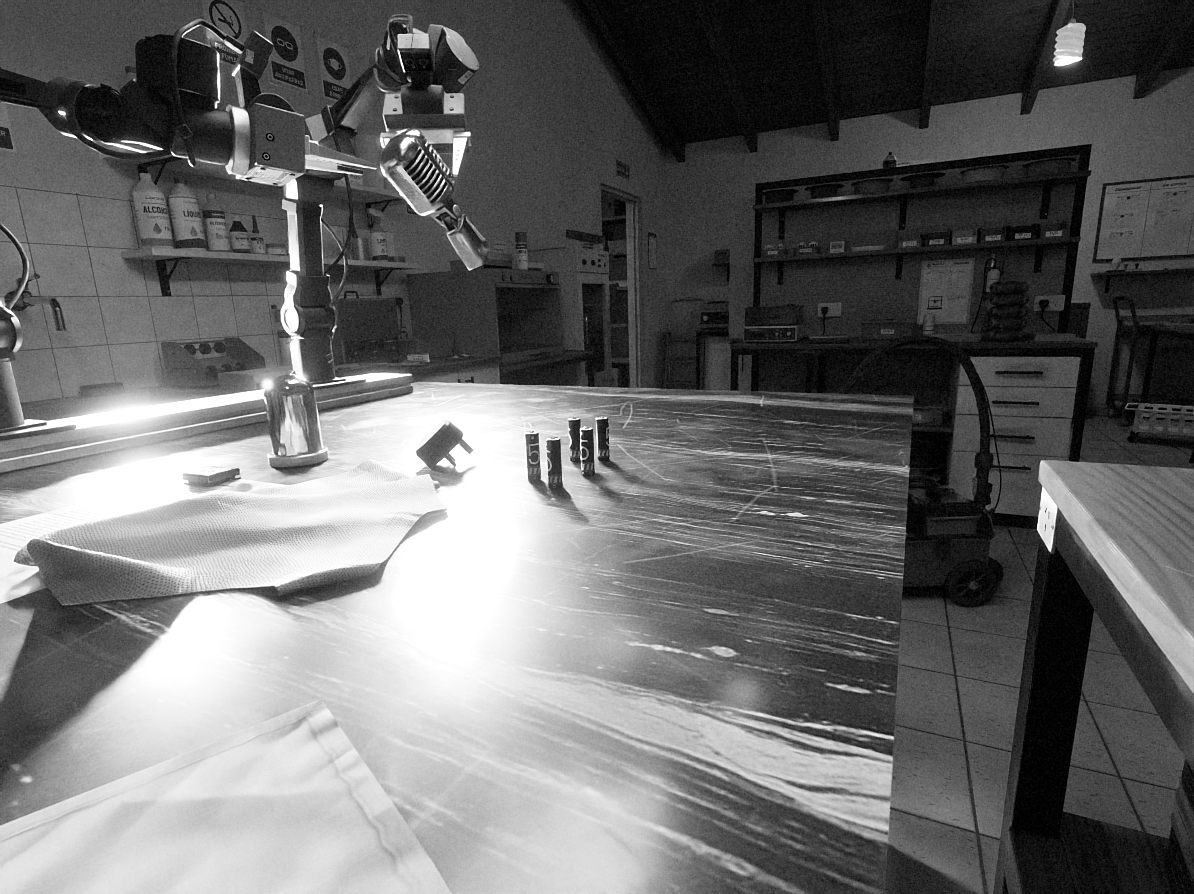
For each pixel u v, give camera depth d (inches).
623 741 9.99
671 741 9.95
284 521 19.93
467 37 137.46
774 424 34.54
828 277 134.79
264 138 26.39
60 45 72.43
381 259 112.62
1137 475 20.79
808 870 7.62
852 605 14.08
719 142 242.15
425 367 97.01
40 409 70.23
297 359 47.39
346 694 11.51
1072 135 196.21
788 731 10.07
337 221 109.28
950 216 122.85
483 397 49.55
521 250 124.05
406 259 125.03
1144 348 199.70
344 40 108.13
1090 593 17.38
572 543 18.39
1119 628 15.12
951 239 120.16
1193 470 21.10
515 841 8.20
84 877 7.86
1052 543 21.30
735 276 170.79
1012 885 23.83
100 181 76.88
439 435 27.19
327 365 47.54
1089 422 198.20
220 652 13.13
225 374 76.95
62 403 72.07
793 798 8.72
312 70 102.80
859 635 12.83
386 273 120.01
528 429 35.84
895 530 18.42
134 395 78.84
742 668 11.84
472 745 10.03
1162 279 194.23
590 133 192.81
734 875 7.59
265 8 94.74
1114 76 188.36
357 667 12.38
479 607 14.67
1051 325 119.56
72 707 11.44
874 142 219.77
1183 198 187.83
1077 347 101.15
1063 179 109.14
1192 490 19.08
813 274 135.97
